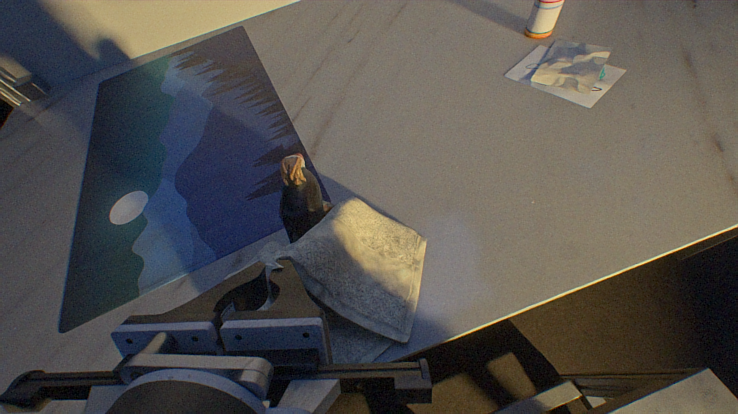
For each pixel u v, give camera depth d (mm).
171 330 115
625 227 275
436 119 393
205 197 388
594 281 263
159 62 625
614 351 809
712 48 377
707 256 895
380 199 339
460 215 311
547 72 403
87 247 376
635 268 912
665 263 905
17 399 111
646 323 831
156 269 339
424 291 275
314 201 258
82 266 360
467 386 823
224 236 348
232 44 612
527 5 503
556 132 348
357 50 518
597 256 265
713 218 266
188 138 463
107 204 413
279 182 379
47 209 430
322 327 117
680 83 355
